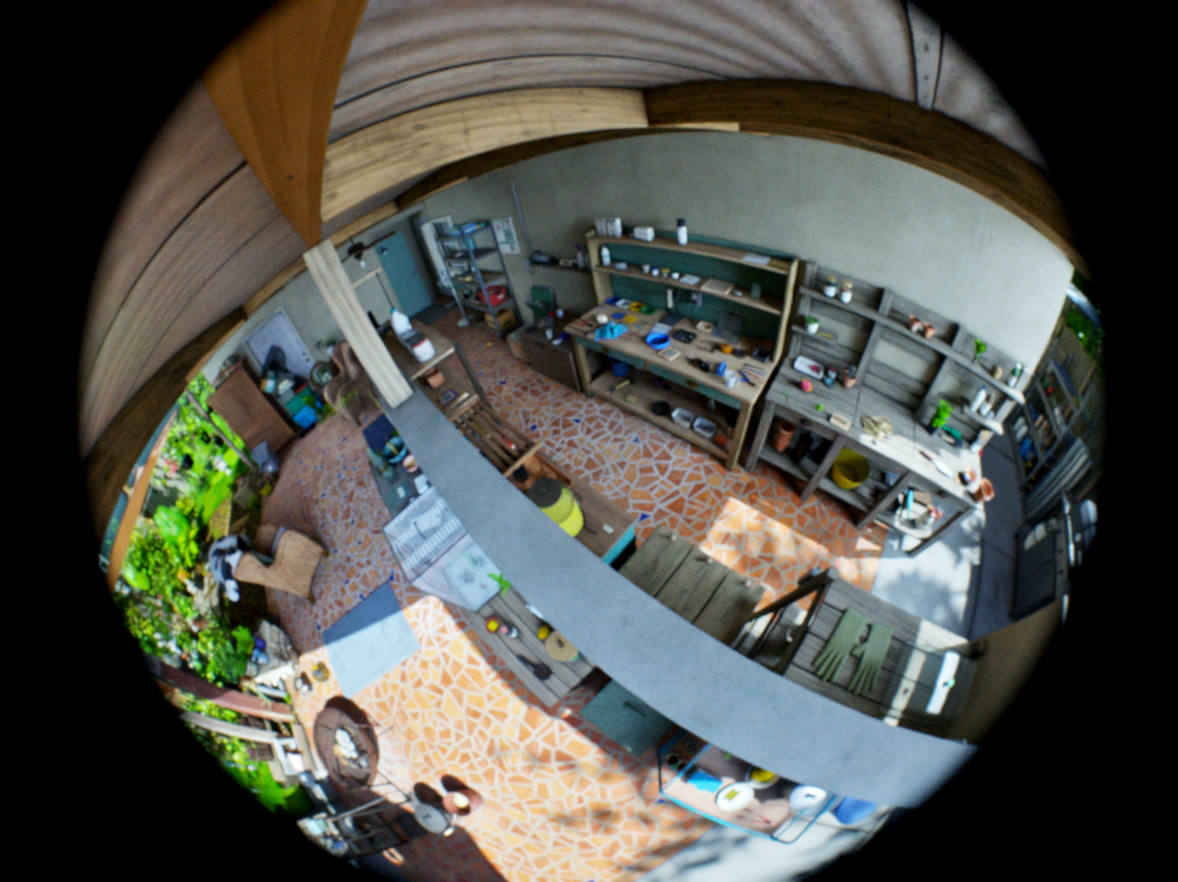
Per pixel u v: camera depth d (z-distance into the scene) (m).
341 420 4.151
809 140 1.073
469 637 1.827
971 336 0.899
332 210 0.283
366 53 0.088
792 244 1.630
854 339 1.672
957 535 1.329
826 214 1.325
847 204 1.180
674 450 2.795
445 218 4.491
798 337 1.961
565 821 0.712
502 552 0.538
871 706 0.354
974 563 1.056
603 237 2.527
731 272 2.099
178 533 1.649
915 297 1.153
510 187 3.047
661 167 1.879
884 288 1.292
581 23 0.156
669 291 2.447
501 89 0.347
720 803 0.449
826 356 1.907
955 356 0.987
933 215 0.776
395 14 0.058
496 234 3.822
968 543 1.211
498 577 1.261
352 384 3.675
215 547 1.250
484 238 4.114
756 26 0.131
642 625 0.410
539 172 2.638
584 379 3.288
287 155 0.053
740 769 0.569
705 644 0.367
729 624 1.144
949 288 0.920
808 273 1.619
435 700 1.429
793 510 2.125
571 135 0.786
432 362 1.499
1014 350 0.628
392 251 5.551
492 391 3.873
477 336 5.050
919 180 0.721
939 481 1.094
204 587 1.734
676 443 2.844
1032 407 1.094
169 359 0.389
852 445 1.570
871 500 1.738
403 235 5.566
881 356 1.560
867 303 1.457
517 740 1.229
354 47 0.072
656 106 0.565
